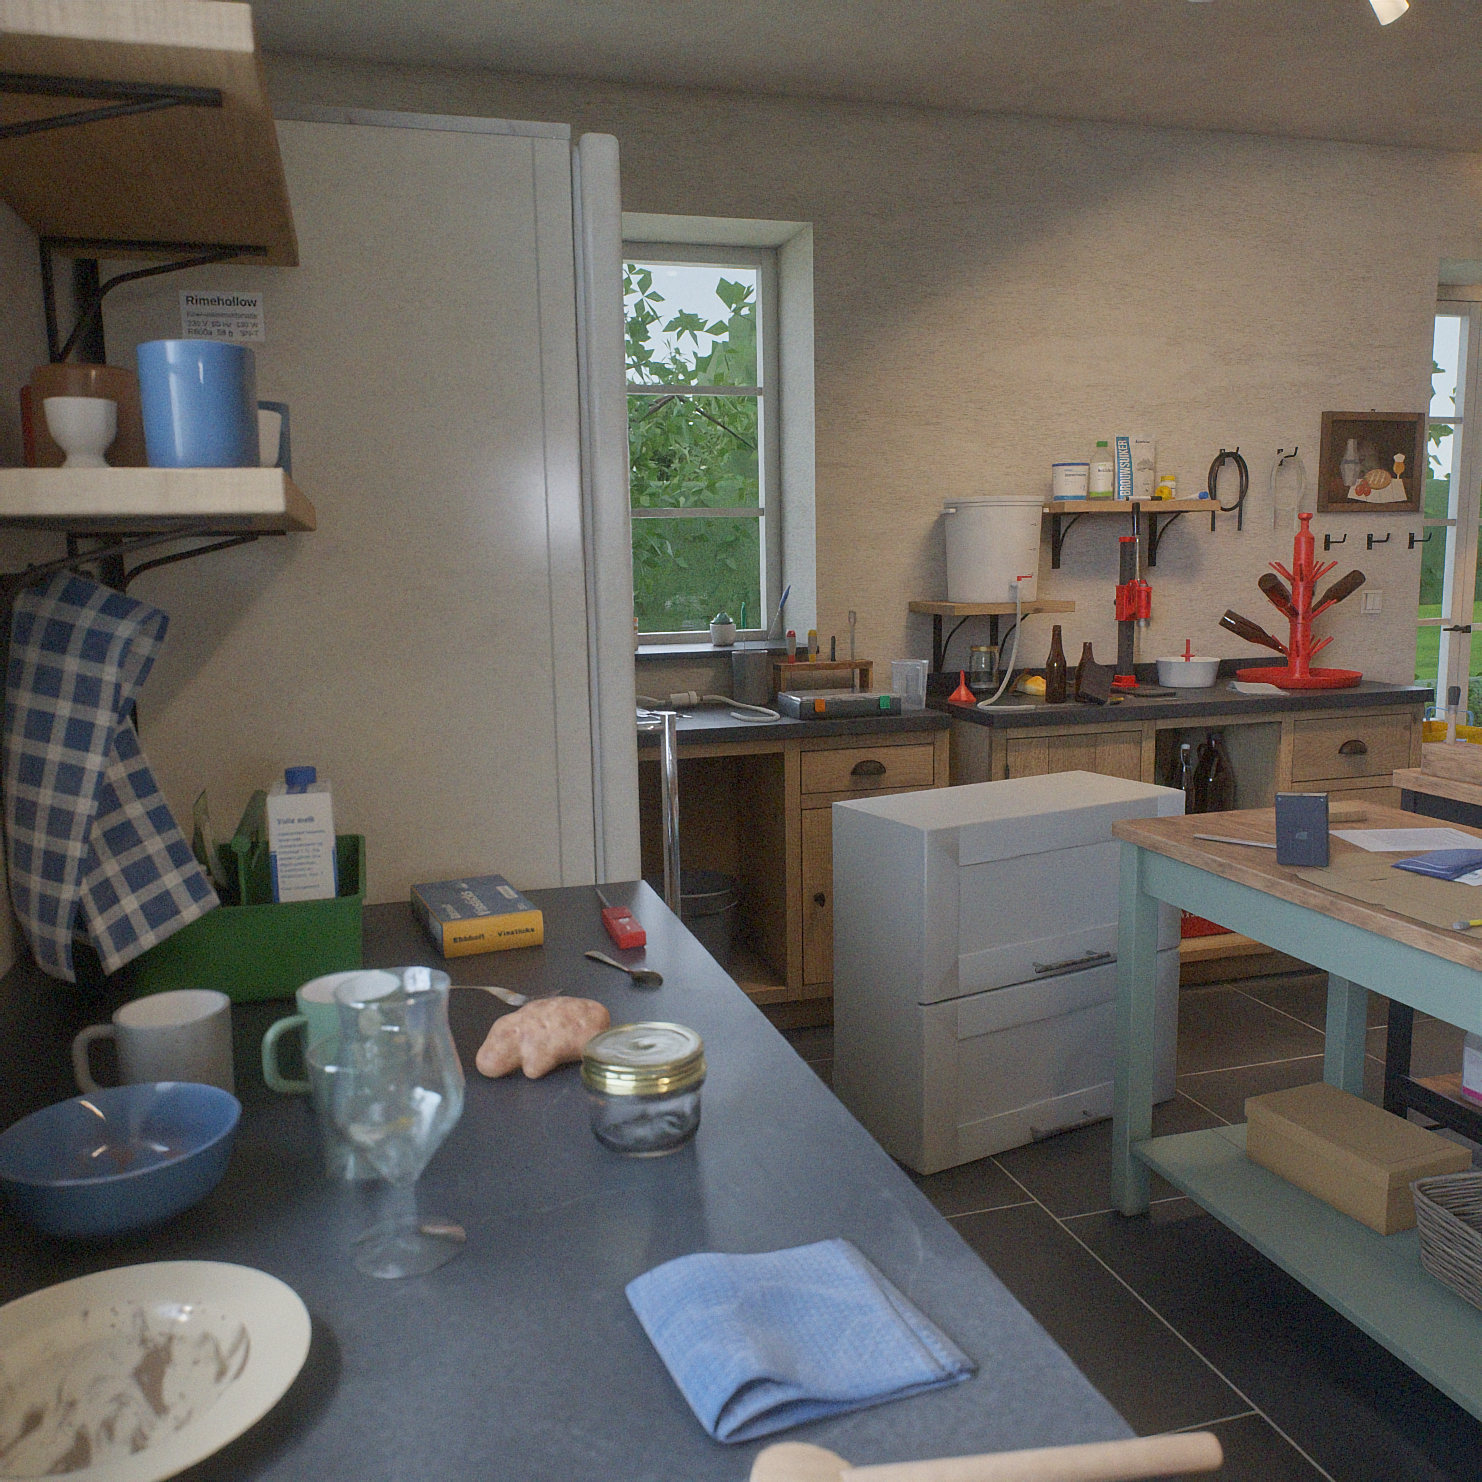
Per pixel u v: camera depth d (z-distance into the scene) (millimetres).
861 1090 2946
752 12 3167
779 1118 978
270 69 3365
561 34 3280
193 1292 731
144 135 1012
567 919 1522
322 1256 796
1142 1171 2577
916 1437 625
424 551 1599
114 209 1223
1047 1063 2906
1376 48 3474
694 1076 919
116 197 1183
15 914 1086
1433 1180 2121
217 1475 607
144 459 1047
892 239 3897
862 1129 957
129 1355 692
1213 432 4297
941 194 3921
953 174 3923
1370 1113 2391
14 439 1175
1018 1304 733
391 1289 759
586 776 1695
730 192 3742
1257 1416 1987
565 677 1670
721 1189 871
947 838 2677
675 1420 640
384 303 1547
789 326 4075
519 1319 727
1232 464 4334
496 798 1666
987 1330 709
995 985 2792
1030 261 4032
